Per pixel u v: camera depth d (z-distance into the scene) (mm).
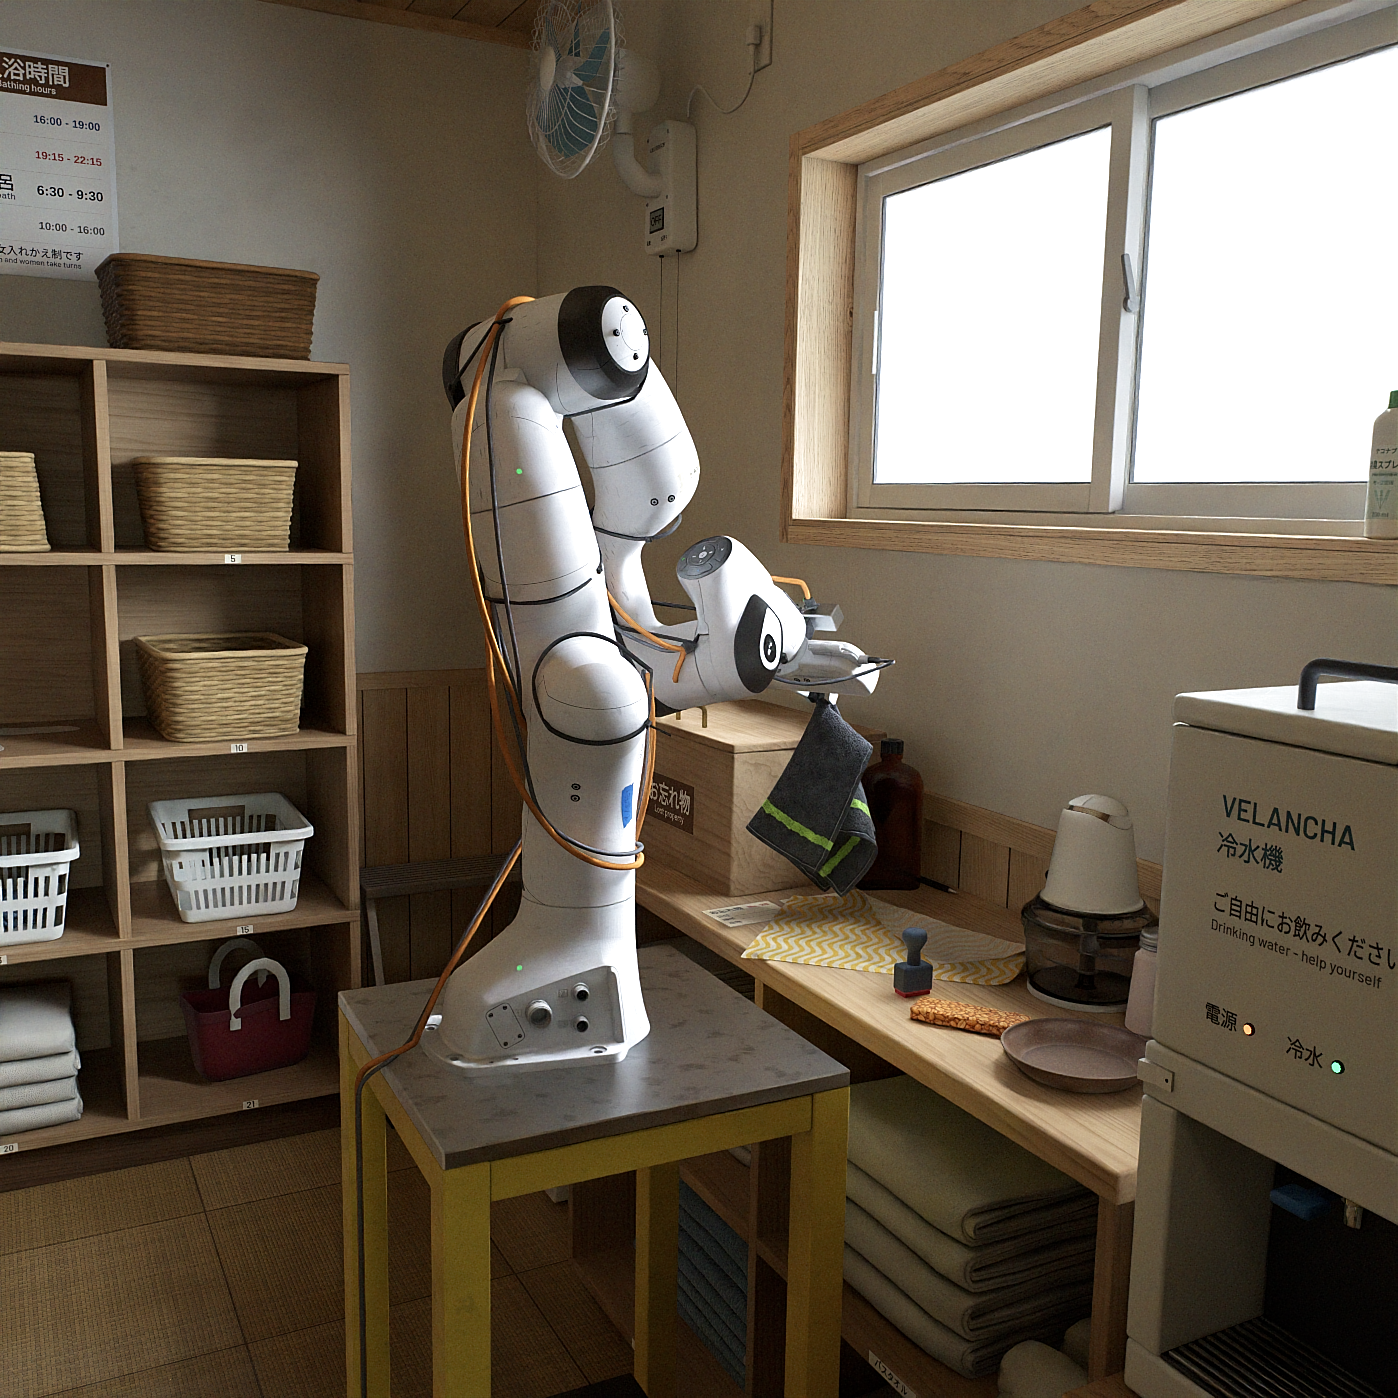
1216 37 1586
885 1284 1520
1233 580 1482
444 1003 1314
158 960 3050
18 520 2449
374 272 3072
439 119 3093
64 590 2857
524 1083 1224
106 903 2843
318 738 2740
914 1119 1579
